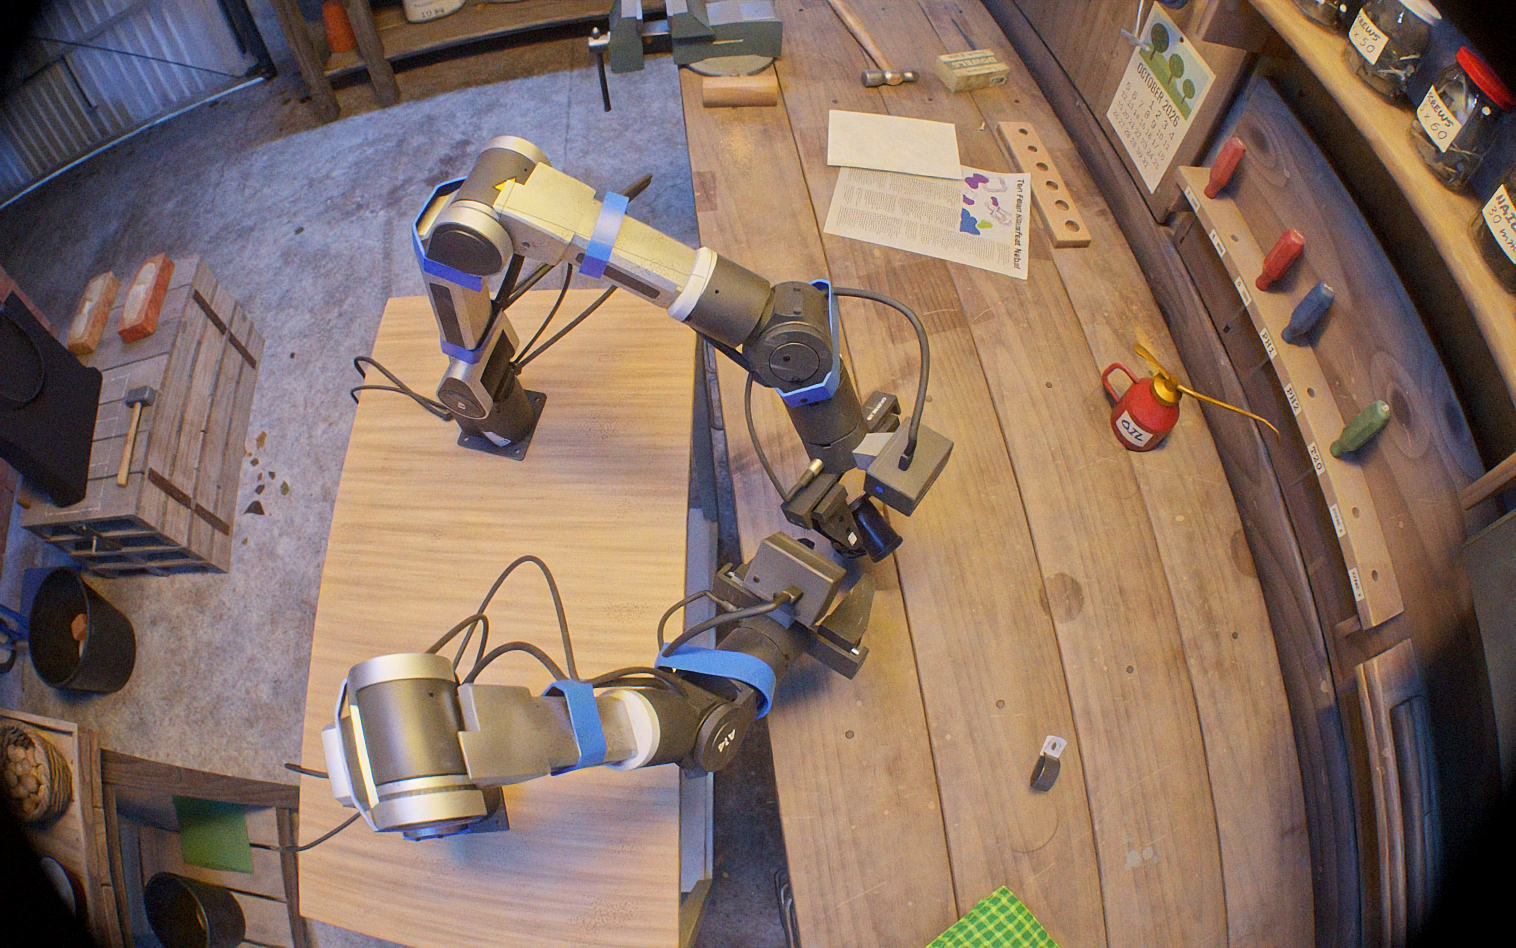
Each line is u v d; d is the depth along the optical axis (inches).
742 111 46.26
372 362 35.95
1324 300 23.81
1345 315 24.26
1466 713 16.67
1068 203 42.03
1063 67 43.92
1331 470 24.14
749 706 22.43
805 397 23.07
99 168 101.12
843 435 24.57
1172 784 27.77
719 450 73.70
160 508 55.14
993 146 45.34
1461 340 18.18
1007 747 29.06
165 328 59.68
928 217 42.11
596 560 31.79
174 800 48.29
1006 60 50.28
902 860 26.93
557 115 96.68
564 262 84.27
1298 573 28.75
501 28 93.98
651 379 35.84
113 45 86.50
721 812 58.33
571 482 33.41
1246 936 23.61
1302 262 26.55
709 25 45.33
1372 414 21.51
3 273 65.89
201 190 93.97
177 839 47.24
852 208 42.29
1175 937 24.18
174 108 104.60
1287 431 29.34
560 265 84.07
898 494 23.36
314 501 70.40
